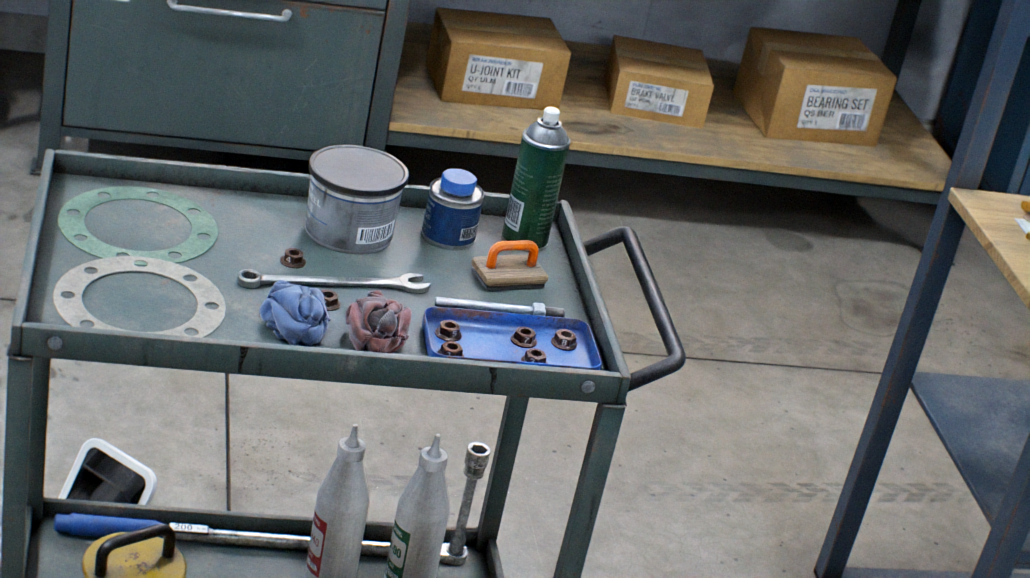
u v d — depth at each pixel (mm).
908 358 2899
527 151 2389
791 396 3825
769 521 3396
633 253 2450
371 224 2337
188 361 2052
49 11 3869
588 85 4561
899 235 4659
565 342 2233
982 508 2638
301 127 4103
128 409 3315
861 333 4139
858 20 4982
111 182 2400
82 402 3305
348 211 2319
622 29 4891
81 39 3910
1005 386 2976
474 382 2126
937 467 3681
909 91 5123
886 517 3482
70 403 3294
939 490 3604
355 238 2341
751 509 3421
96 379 3380
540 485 3361
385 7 3985
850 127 4527
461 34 4268
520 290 2354
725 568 3238
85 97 3982
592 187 4553
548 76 4321
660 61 4473
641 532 3289
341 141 4136
